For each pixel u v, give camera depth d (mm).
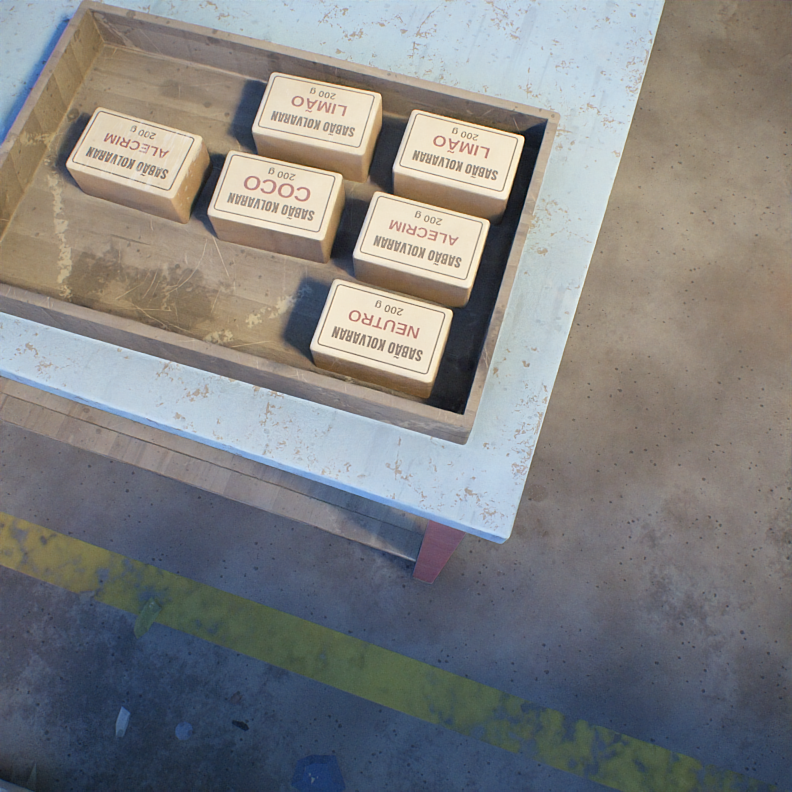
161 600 1246
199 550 1271
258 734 1184
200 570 1261
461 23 633
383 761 1171
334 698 1199
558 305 554
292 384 504
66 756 1174
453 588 1250
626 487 1300
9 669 1214
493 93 611
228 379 537
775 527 1278
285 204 528
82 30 587
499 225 566
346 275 553
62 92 585
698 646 1221
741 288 1415
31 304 509
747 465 1311
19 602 1246
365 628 1231
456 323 541
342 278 553
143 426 1067
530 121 559
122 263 557
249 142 589
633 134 1520
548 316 551
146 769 1168
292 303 547
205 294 549
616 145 596
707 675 1207
